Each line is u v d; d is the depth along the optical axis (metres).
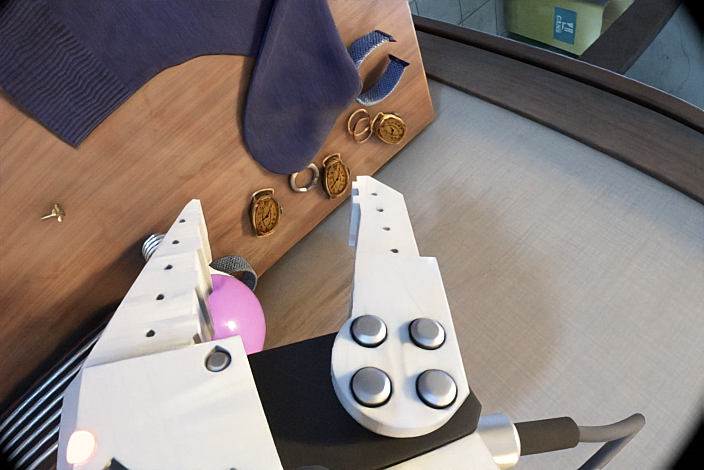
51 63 0.136
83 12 0.132
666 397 0.170
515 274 0.239
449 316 0.063
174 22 0.158
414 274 0.071
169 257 0.087
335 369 0.054
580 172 0.259
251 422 0.050
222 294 0.158
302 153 0.243
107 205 0.190
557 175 0.264
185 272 0.083
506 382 0.208
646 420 0.169
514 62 0.331
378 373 0.052
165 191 0.207
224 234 0.252
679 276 0.198
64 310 0.207
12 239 0.166
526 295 0.230
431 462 0.051
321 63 0.209
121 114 0.169
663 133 0.240
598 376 0.191
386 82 0.249
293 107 0.219
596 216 0.238
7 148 0.145
